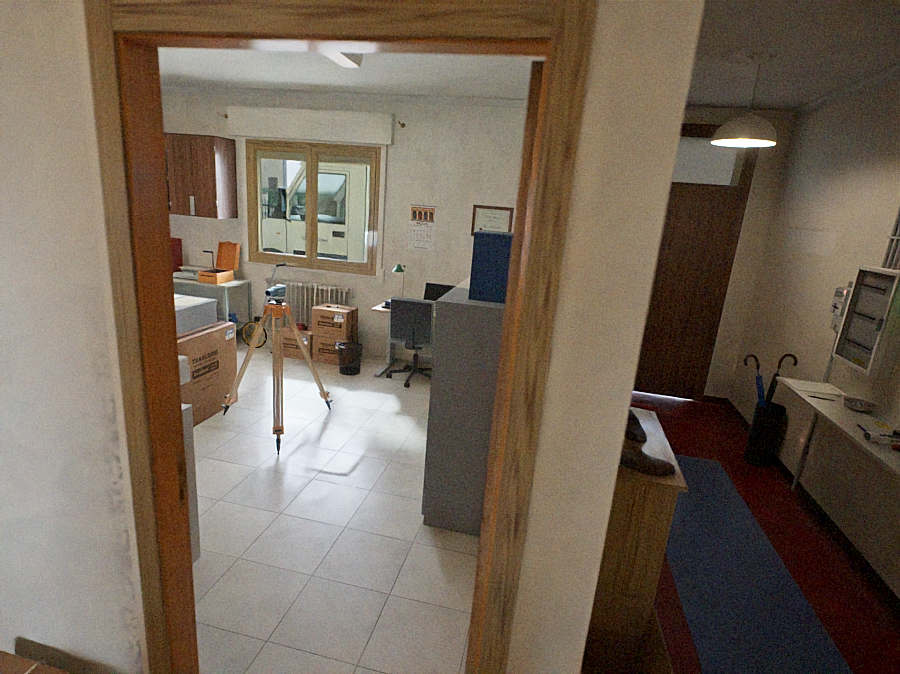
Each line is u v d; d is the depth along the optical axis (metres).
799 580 2.739
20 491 1.500
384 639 2.173
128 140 1.144
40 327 1.333
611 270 0.986
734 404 5.037
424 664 2.071
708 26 2.687
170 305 1.351
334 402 4.558
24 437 1.443
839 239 3.541
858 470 3.002
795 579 2.744
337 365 5.527
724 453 4.166
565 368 1.052
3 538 1.568
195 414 3.895
